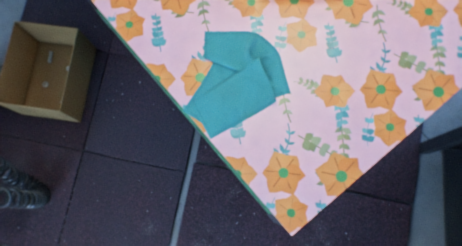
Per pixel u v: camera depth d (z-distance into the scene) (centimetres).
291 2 123.8
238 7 124.5
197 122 119.0
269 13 123.6
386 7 121.8
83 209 201.5
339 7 122.7
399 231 191.1
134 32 125.1
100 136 207.5
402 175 195.5
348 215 193.7
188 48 123.2
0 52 221.0
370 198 194.5
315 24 122.2
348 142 115.5
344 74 119.0
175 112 207.5
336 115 117.0
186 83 121.3
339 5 122.8
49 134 209.3
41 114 203.0
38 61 216.3
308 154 115.5
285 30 122.4
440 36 119.3
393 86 117.5
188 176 203.4
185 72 121.9
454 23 119.7
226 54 121.1
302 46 121.2
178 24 124.7
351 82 118.4
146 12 126.0
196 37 123.6
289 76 119.8
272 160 115.8
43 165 206.6
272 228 194.7
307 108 117.8
